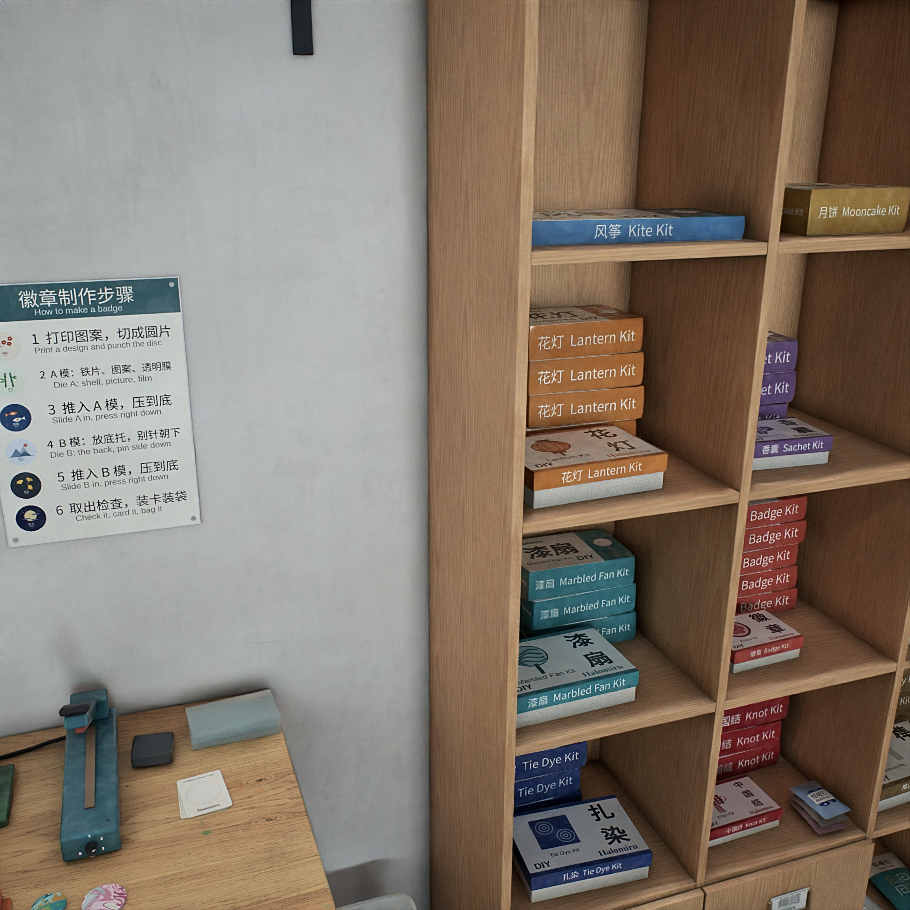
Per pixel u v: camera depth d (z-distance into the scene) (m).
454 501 1.610
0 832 1.403
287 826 1.418
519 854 1.742
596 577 1.745
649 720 1.584
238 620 1.708
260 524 1.664
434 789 1.932
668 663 1.742
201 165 1.448
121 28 1.356
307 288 1.562
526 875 1.710
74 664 1.630
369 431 1.678
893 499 1.714
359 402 1.655
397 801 1.956
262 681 1.763
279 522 1.675
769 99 1.332
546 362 1.573
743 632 1.761
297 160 1.493
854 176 1.721
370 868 1.988
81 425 1.505
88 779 1.446
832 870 1.845
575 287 1.714
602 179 1.666
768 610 1.917
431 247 1.583
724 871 1.778
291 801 1.470
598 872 1.720
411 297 1.626
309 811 1.890
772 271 1.384
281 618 1.735
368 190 1.545
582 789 1.997
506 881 1.588
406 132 1.536
